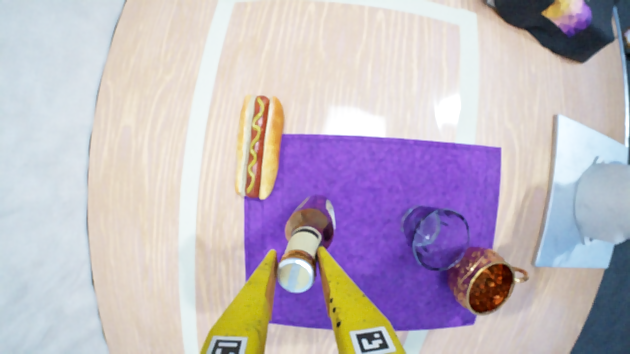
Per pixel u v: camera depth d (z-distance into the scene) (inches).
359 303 3.76
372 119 13.96
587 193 10.94
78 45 12.41
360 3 13.44
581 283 12.65
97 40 14.14
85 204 16.67
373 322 3.21
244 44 14.43
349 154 14.08
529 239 13.21
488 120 13.12
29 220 10.93
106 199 16.47
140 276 16.55
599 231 10.07
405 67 13.51
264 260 5.79
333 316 3.78
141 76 15.41
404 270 14.17
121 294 17.05
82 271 16.32
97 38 14.07
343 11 13.62
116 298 17.19
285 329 15.44
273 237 14.88
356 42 13.71
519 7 10.48
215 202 15.31
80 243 16.19
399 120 13.79
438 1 12.82
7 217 9.02
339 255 14.53
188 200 15.51
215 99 14.87
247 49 14.44
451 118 13.42
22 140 9.86
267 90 14.48
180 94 15.12
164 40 15.03
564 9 8.53
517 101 12.73
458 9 12.70
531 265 13.27
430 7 12.93
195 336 16.36
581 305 12.69
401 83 13.61
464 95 13.19
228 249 15.43
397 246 14.13
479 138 13.28
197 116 15.07
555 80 12.10
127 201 16.18
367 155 13.98
